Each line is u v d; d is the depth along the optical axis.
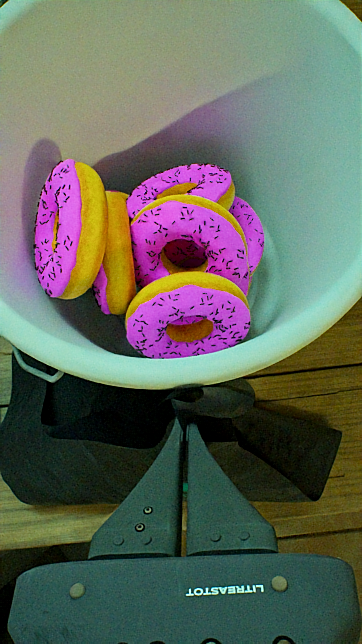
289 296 0.473
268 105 0.411
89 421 0.461
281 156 0.446
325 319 0.263
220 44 0.380
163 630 0.168
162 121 0.472
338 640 0.167
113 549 0.205
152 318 0.382
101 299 0.393
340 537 1.278
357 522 1.283
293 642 0.161
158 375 0.261
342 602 0.173
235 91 0.419
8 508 0.521
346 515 1.289
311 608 0.170
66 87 0.392
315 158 0.397
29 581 0.192
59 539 0.511
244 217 0.492
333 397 0.528
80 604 0.179
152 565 0.189
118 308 0.405
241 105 0.430
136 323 0.390
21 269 0.377
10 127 0.367
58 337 0.278
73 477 0.461
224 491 0.227
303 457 0.492
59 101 0.397
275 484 0.418
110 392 0.513
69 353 0.266
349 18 0.304
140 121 0.466
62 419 0.536
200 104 0.448
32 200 0.422
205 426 0.377
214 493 0.227
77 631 0.171
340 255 0.318
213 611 0.172
